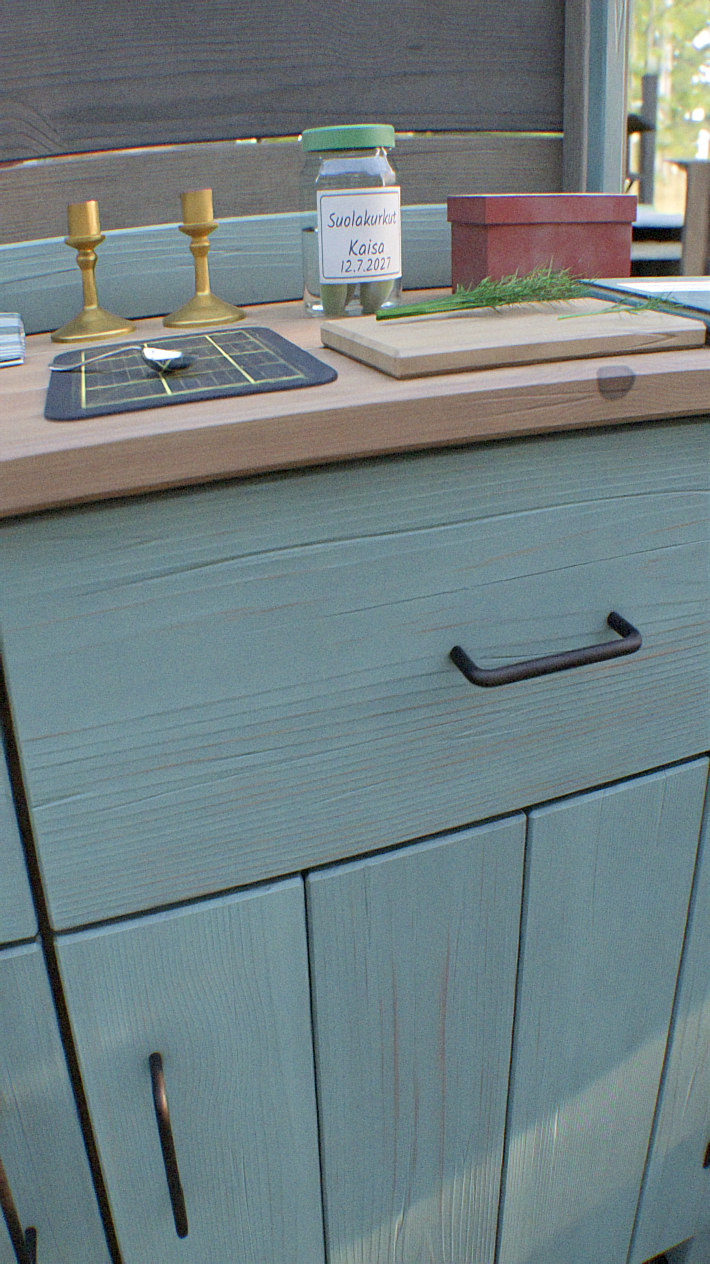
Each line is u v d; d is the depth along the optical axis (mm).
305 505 470
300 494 467
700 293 626
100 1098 551
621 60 850
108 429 418
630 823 618
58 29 807
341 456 456
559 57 963
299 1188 634
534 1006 647
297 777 520
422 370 476
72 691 462
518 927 615
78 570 443
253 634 483
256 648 487
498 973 623
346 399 448
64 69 820
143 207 886
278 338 620
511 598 527
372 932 575
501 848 586
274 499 463
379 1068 617
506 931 612
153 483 429
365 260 685
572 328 517
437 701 534
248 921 542
